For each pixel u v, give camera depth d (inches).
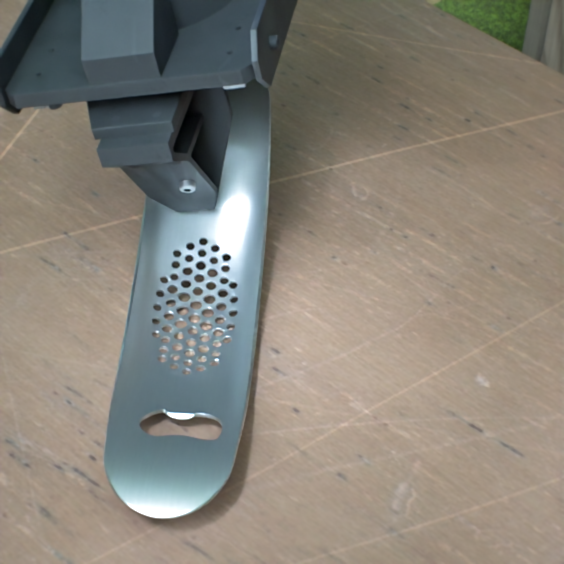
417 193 23.42
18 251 22.01
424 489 19.08
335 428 19.76
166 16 19.54
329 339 20.97
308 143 24.23
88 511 18.58
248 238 21.65
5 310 21.10
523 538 18.58
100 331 20.88
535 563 18.31
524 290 21.90
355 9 27.18
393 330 21.16
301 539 18.41
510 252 22.50
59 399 19.92
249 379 19.90
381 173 23.75
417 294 21.73
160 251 21.56
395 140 24.39
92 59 19.16
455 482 19.19
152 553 18.16
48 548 18.14
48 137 24.02
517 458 19.53
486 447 19.64
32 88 19.67
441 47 26.41
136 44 19.03
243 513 18.66
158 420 19.72
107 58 19.11
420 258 22.31
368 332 21.11
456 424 19.91
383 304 21.54
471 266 22.23
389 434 19.73
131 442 18.64
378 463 19.36
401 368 20.62
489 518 18.78
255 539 18.38
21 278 21.59
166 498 17.95
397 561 18.24
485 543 18.50
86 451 19.28
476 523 18.72
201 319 21.02
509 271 22.19
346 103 25.07
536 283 22.02
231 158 22.00
